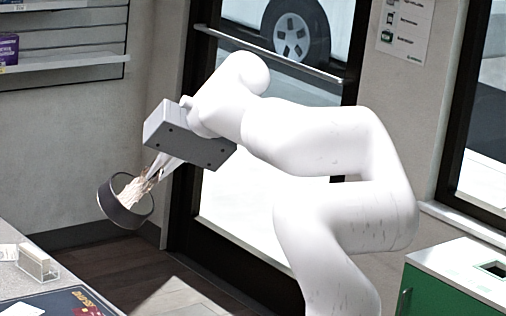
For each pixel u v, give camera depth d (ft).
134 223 5.718
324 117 4.047
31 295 6.877
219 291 13.887
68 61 12.877
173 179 14.584
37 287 7.017
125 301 13.298
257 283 13.588
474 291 9.293
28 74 13.156
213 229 14.182
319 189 3.838
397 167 3.979
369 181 3.974
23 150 13.564
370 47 11.293
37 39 13.071
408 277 9.894
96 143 14.323
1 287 6.949
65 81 13.569
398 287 11.459
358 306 3.691
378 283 11.686
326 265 3.656
